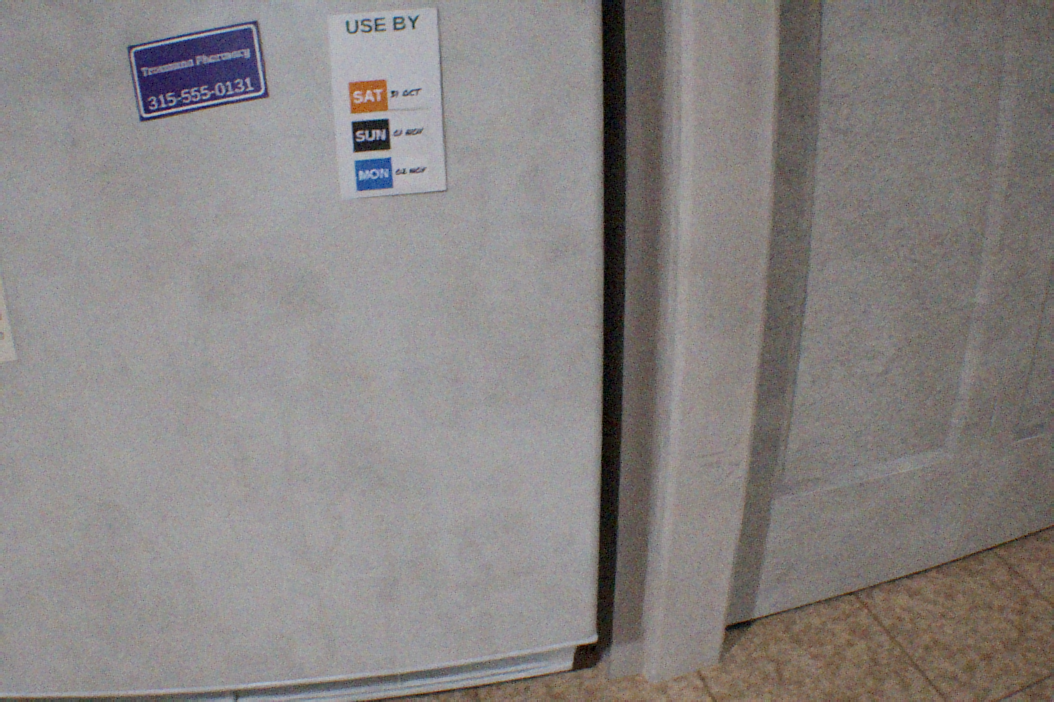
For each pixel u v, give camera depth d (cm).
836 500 81.9
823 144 66.9
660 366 66.9
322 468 57.9
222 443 55.5
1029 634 78.4
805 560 84.3
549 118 52.0
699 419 67.6
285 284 52.3
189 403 53.8
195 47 45.2
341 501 59.3
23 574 55.8
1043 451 88.6
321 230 51.5
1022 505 91.5
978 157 71.1
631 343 65.5
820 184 68.3
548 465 62.0
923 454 83.8
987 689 71.8
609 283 67.7
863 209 70.2
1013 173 71.6
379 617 64.3
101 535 56.1
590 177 54.1
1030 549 93.4
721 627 79.2
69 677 60.5
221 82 46.4
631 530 72.9
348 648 64.9
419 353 56.2
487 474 61.1
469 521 62.4
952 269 75.3
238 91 46.9
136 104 45.7
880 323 75.5
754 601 84.9
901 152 68.9
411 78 48.9
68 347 50.3
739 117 58.4
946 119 68.7
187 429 54.5
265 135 48.4
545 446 61.3
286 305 52.8
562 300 57.0
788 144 65.1
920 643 80.3
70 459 53.3
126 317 50.6
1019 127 69.8
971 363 79.8
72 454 53.2
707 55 55.8
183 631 60.9
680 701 76.6
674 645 77.8
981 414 82.8
